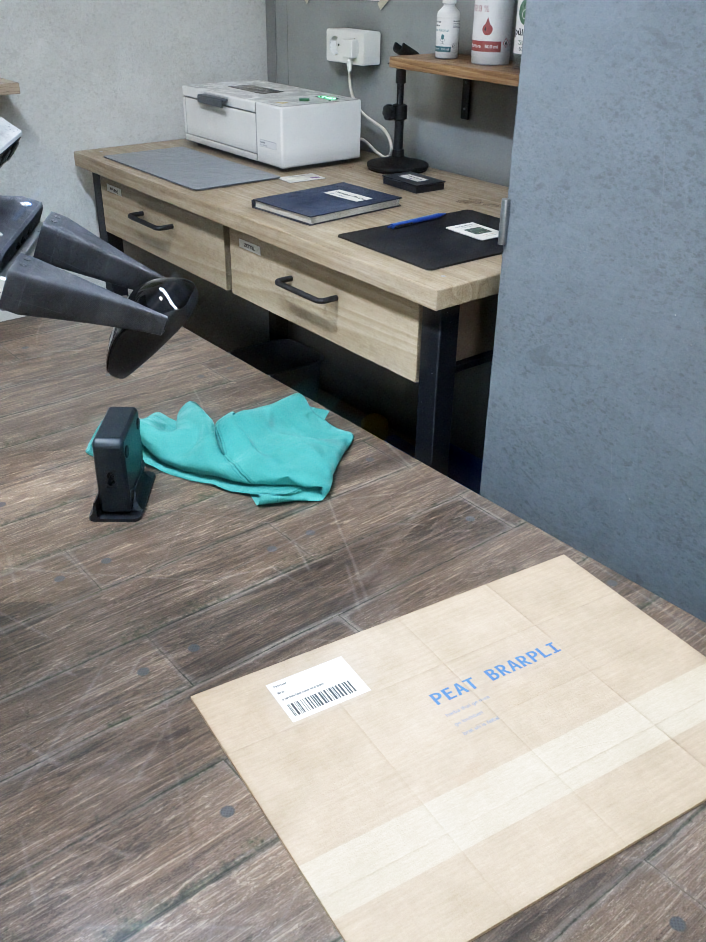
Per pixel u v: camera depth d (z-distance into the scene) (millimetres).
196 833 665
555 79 1095
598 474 1228
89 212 2244
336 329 1547
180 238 1876
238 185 1819
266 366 2274
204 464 1086
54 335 1500
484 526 1025
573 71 1073
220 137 2064
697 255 1020
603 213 1099
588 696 789
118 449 983
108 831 665
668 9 961
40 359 1413
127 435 1004
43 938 593
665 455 1134
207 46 2266
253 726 753
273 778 706
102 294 612
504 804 688
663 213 1037
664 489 1151
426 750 733
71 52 2071
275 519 1030
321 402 2475
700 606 1162
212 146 2101
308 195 1688
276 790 696
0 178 2082
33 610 883
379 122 2095
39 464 1130
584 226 1126
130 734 747
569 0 1049
